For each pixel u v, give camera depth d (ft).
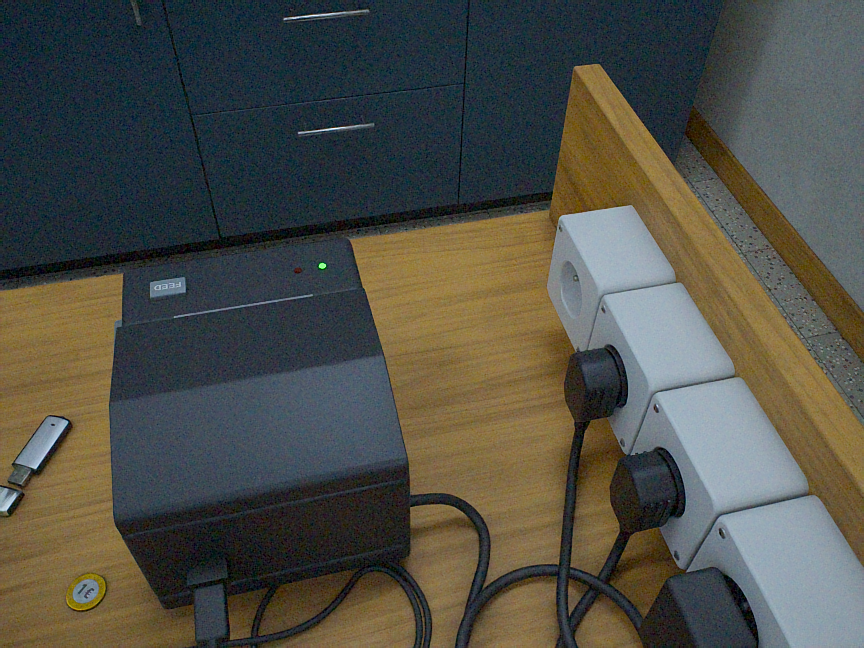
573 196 2.126
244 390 1.392
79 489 1.715
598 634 1.524
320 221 6.437
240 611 1.542
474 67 5.730
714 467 1.328
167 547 1.350
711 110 7.409
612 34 5.804
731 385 1.446
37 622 1.521
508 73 5.836
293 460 1.335
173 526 1.314
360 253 2.229
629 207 1.781
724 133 7.264
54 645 1.493
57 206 5.750
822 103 5.943
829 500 1.268
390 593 1.571
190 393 1.382
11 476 1.711
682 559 1.440
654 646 1.359
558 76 5.959
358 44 5.385
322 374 1.418
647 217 1.724
